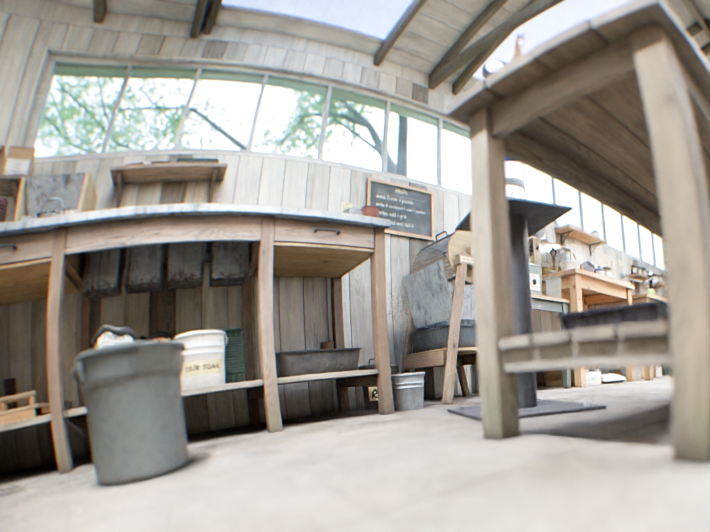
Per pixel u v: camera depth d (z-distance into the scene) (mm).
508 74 621
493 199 788
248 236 1112
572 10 1837
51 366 598
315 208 1790
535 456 698
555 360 752
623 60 514
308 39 1413
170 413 669
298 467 695
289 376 1416
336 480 592
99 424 514
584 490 491
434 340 2065
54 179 518
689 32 2040
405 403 1763
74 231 574
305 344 1874
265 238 1160
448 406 1841
